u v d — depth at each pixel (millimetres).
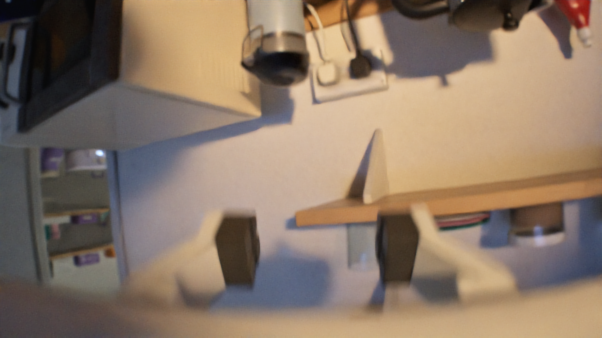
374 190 494
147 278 67
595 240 459
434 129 594
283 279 725
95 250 2132
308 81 703
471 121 565
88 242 2283
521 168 526
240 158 774
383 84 591
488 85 550
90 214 2172
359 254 653
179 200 858
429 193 495
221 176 797
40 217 1468
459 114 574
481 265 66
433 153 595
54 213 2005
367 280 645
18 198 1325
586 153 471
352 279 658
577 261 473
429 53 596
